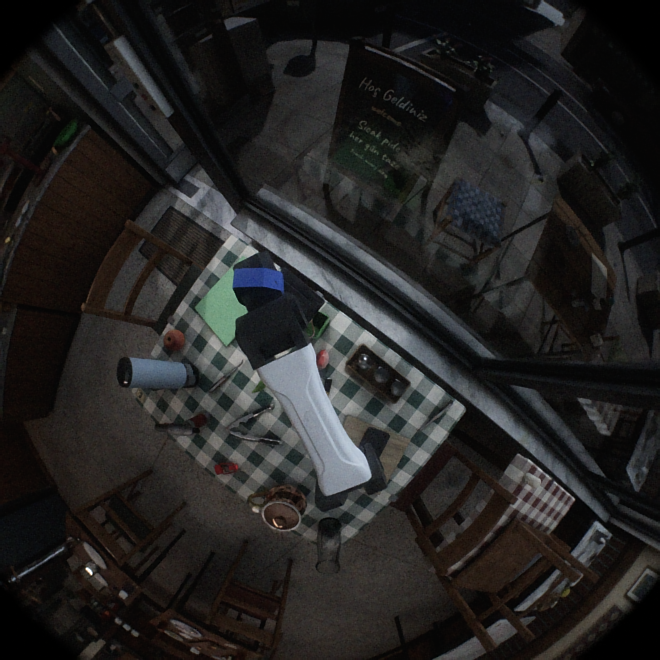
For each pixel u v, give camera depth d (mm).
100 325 1545
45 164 668
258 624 1300
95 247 1350
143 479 1449
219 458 711
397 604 1298
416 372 712
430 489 1393
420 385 709
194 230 1557
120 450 1470
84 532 694
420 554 1348
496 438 1400
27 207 625
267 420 716
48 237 890
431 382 709
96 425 1490
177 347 690
